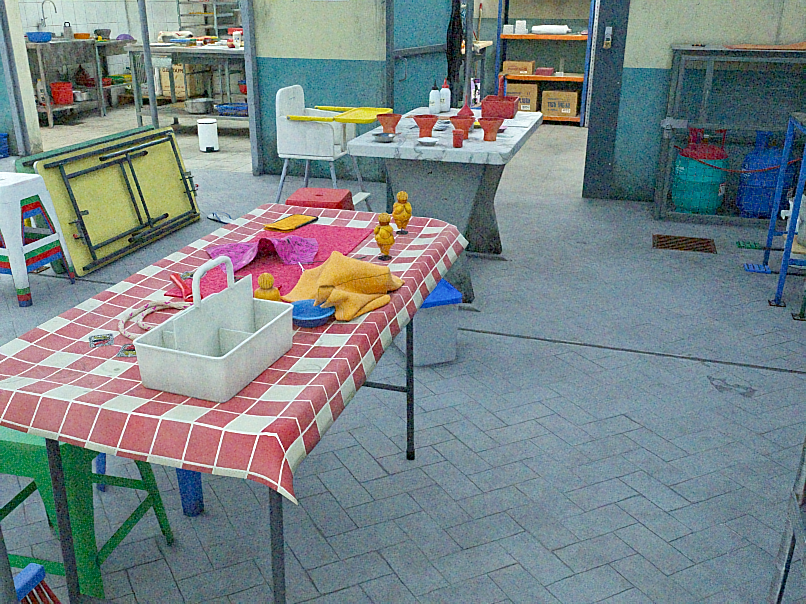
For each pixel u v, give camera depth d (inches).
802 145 195.02
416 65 192.69
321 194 145.14
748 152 200.40
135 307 63.04
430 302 113.14
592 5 313.30
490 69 351.33
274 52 228.25
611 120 207.22
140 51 298.15
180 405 47.70
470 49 164.44
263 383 50.83
